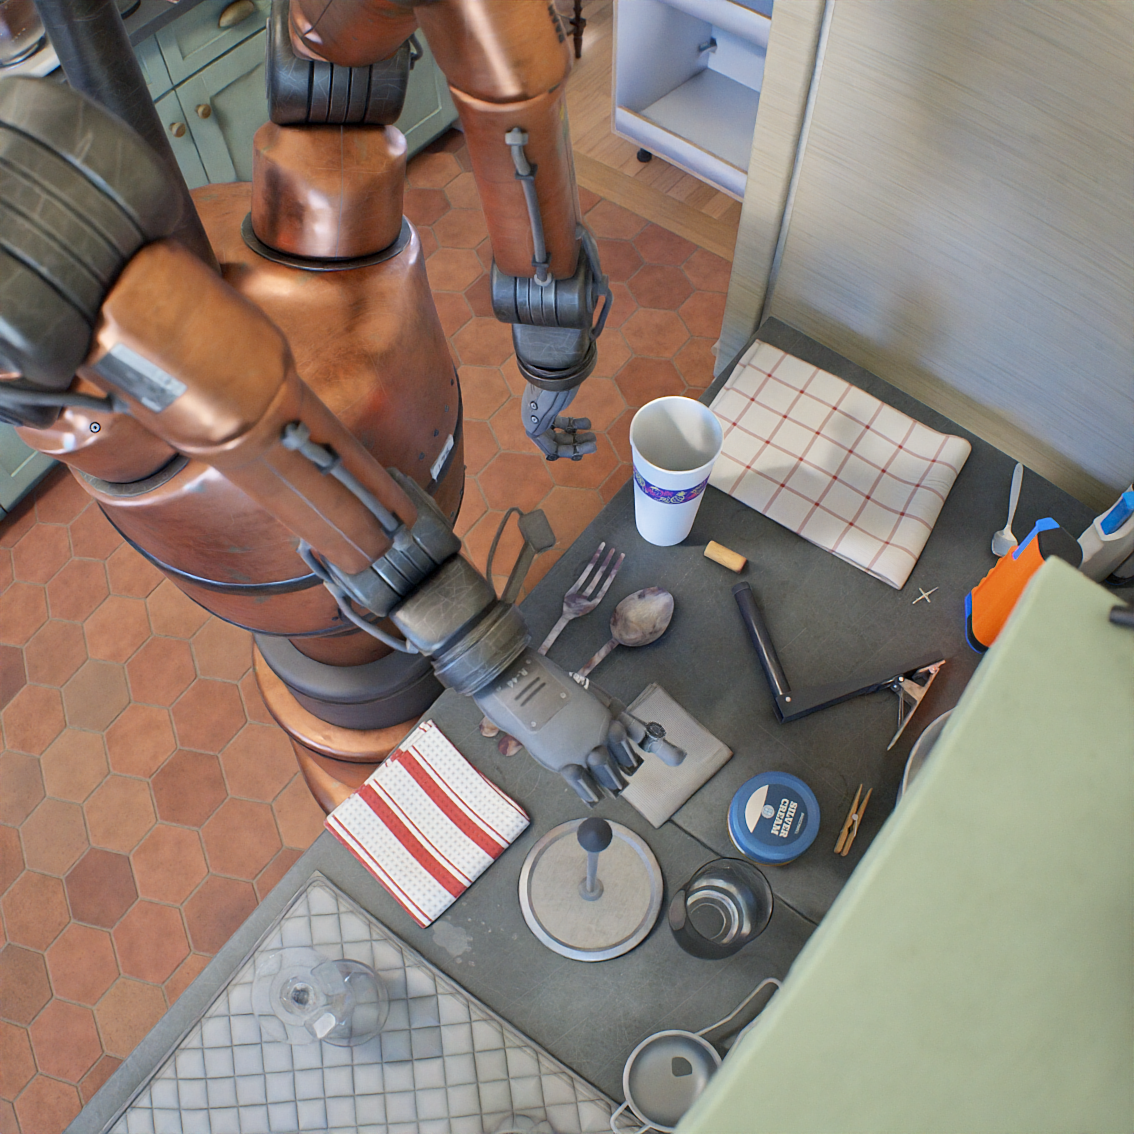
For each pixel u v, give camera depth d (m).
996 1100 0.249
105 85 0.577
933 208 0.963
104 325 0.325
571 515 2.116
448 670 0.567
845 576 1.015
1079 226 0.852
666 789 0.908
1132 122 0.725
